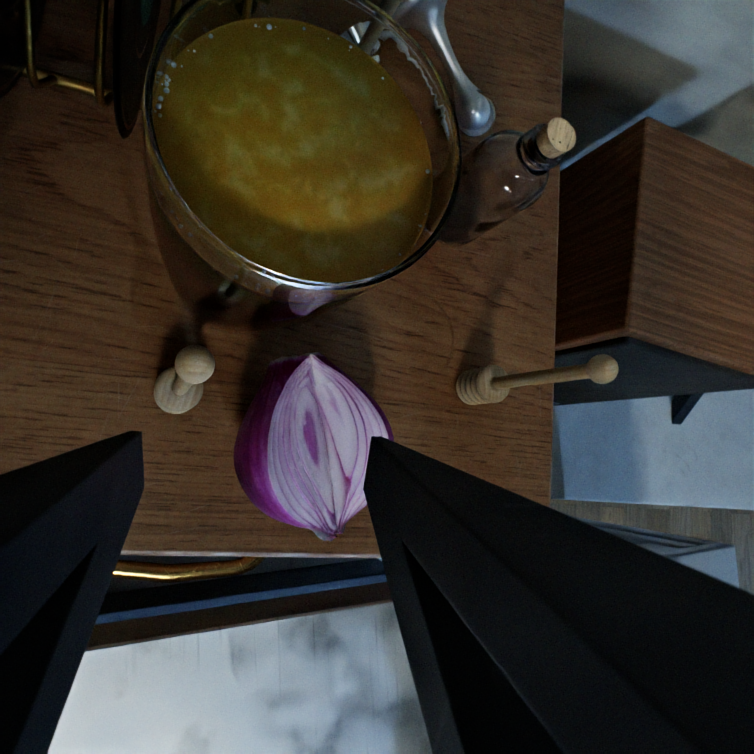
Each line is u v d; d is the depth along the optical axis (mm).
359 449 261
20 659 59
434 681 66
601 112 641
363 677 380
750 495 816
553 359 367
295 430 253
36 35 272
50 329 269
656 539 545
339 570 853
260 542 291
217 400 292
